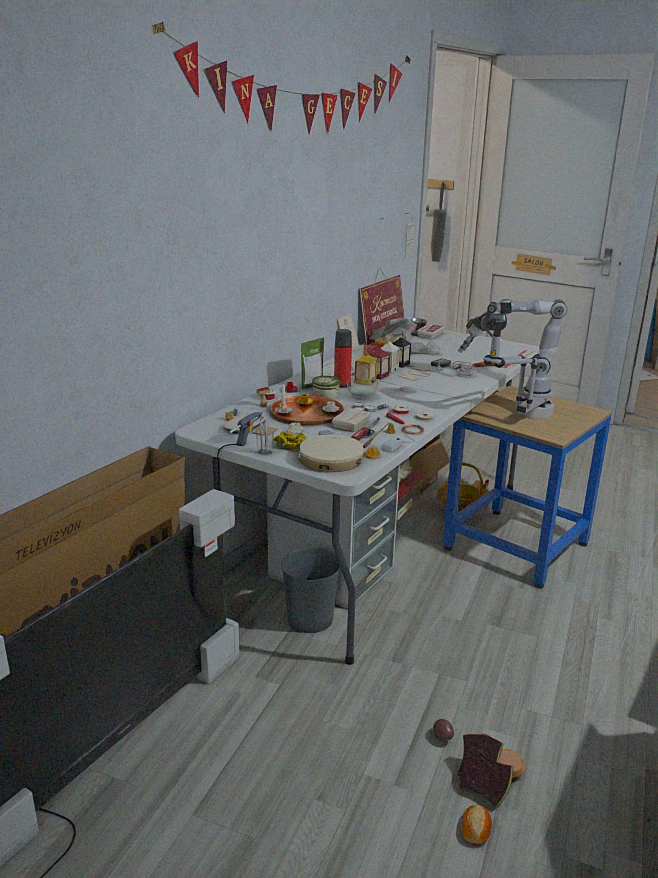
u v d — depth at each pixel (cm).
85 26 204.2
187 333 266.0
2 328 203.7
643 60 392.9
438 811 212.9
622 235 425.5
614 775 225.7
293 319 319.6
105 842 201.9
